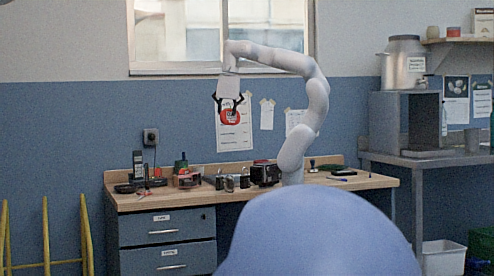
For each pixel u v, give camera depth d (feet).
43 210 8.982
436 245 11.517
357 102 11.624
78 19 9.735
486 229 12.216
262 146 10.982
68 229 9.857
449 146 12.022
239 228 3.488
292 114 11.154
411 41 10.874
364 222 3.401
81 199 9.400
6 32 9.366
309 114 8.097
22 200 9.583
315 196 3.526
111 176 9.999
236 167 10.765
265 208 3.509
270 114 11.000
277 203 3.512
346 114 11.554
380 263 3.243
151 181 9.469
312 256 3.173
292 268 3.152
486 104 12.712
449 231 12.557
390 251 3.342
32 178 9.618
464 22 12.403
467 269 11.345
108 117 9.987
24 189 9.584
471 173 12.675
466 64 12.477
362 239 3.290
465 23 12.413
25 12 9.447
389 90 10.930
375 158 11.040
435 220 12.417
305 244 3.218
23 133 9.534
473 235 11.955
